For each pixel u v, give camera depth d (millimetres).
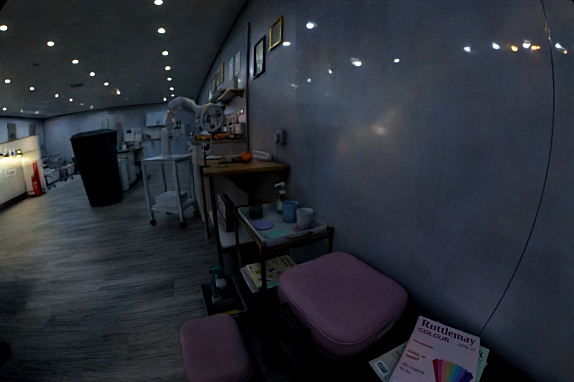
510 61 276
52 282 929
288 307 566
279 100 1351
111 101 5438
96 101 4919
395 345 448
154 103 7237
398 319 503
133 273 1267
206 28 2220
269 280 1048
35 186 2847
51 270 1040
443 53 425
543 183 267
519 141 308
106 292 1021
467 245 455
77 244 1487
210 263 1507
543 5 143
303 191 1215
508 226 351
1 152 2194
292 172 1319
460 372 302
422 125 543
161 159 1859
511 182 339
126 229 1928
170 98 6774
